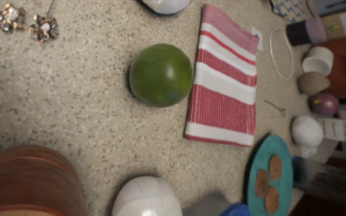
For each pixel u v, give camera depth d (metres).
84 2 0.210
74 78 0.188
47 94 0.172
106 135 0.190
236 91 0.289
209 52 0.270
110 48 0.214
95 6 0.216
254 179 0.270
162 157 0.214
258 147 0.310
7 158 0.123
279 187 0.315
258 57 0.368
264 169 0.302
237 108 0.279
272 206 0.279
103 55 0.208
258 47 0.374
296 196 0.351
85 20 0.207
